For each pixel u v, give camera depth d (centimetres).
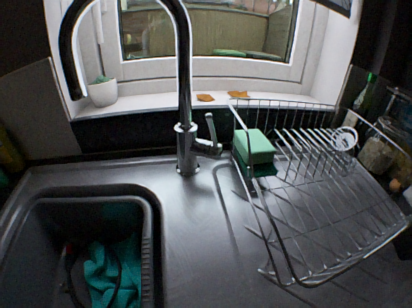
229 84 48.7
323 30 39.1
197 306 16.5
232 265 21.1
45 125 30.8
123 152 40.0
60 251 30.0
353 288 16.2
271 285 19.0
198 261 21.5
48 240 27.4
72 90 17.3
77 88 17.5
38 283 19.3
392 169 33.3
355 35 29.3
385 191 30.4
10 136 28.8
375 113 41.3
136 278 27.2
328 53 41.2
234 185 34.4
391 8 19.6
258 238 25.1
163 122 37.6
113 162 36.3
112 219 32.2
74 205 28.3
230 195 32.3
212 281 19.3
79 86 17.7
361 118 35.6
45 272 22.6
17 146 31.3
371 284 15.7
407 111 31.2
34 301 15.9
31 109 27.1
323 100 48.4
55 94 27.3
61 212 28.8
